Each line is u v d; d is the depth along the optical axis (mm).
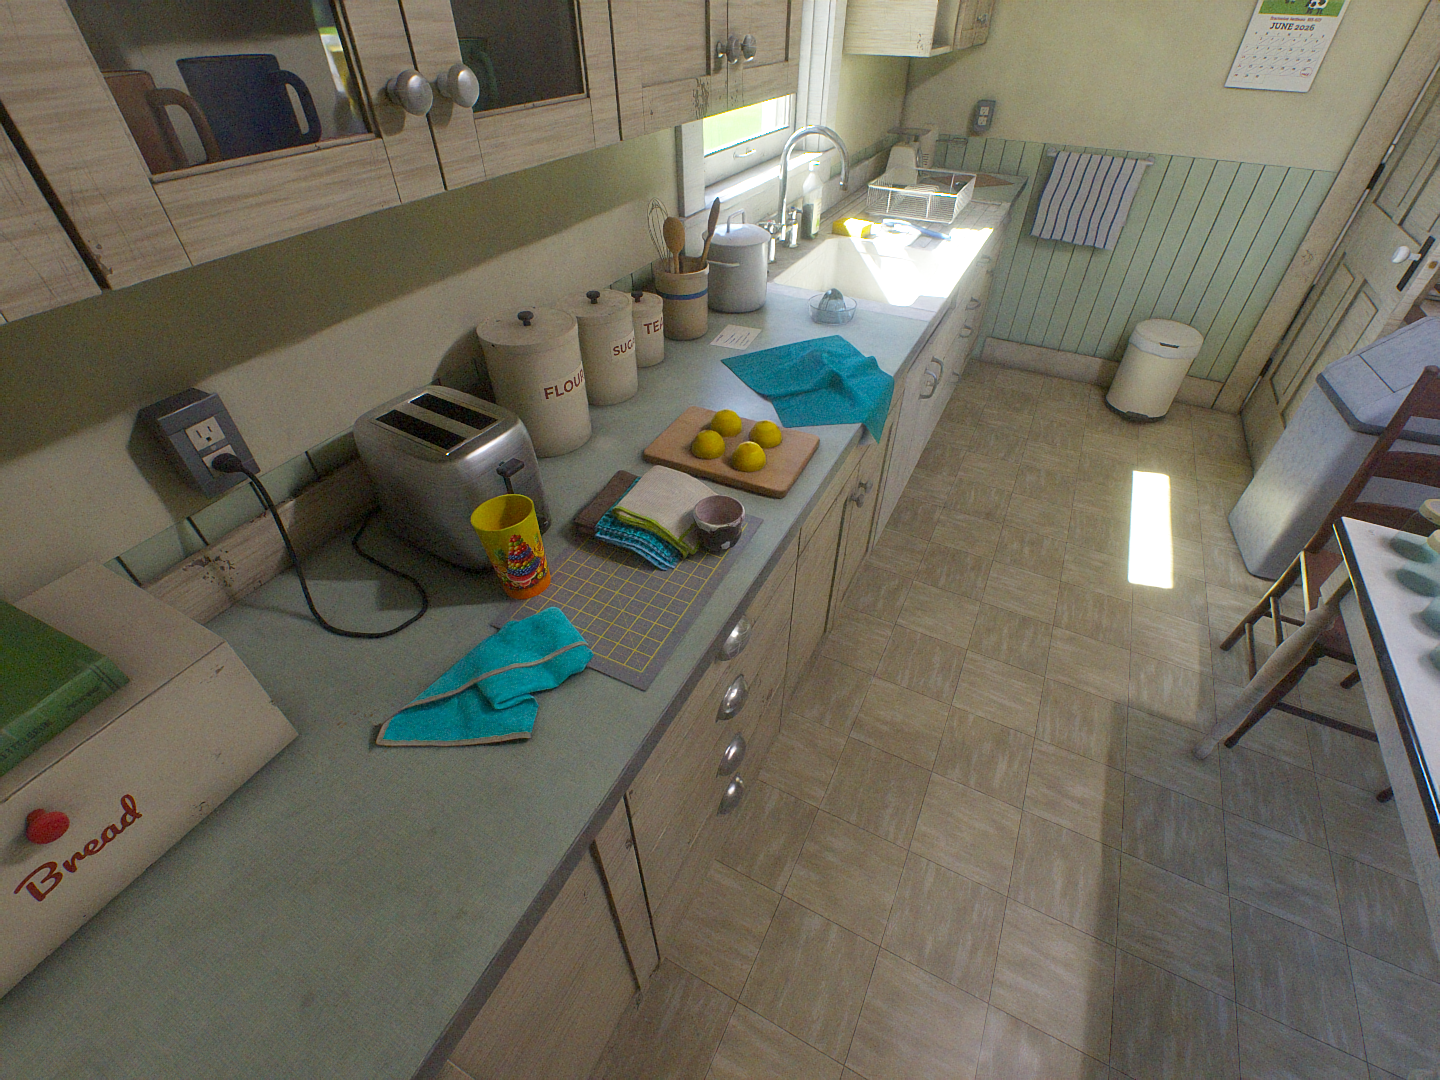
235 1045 503
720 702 1053
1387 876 1455
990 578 2213
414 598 881
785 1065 1204
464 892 593
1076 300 3129
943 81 2861
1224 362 2988
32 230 384
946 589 2172
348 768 688
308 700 753
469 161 648
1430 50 2143
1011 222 3064
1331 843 1515
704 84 971
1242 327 2877
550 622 810
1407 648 1009
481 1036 657
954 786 1634
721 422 1156
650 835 934
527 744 711
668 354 1468
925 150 2926
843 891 1443
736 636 964
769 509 1032
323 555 947
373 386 982
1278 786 1628
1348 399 1881
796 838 1534
